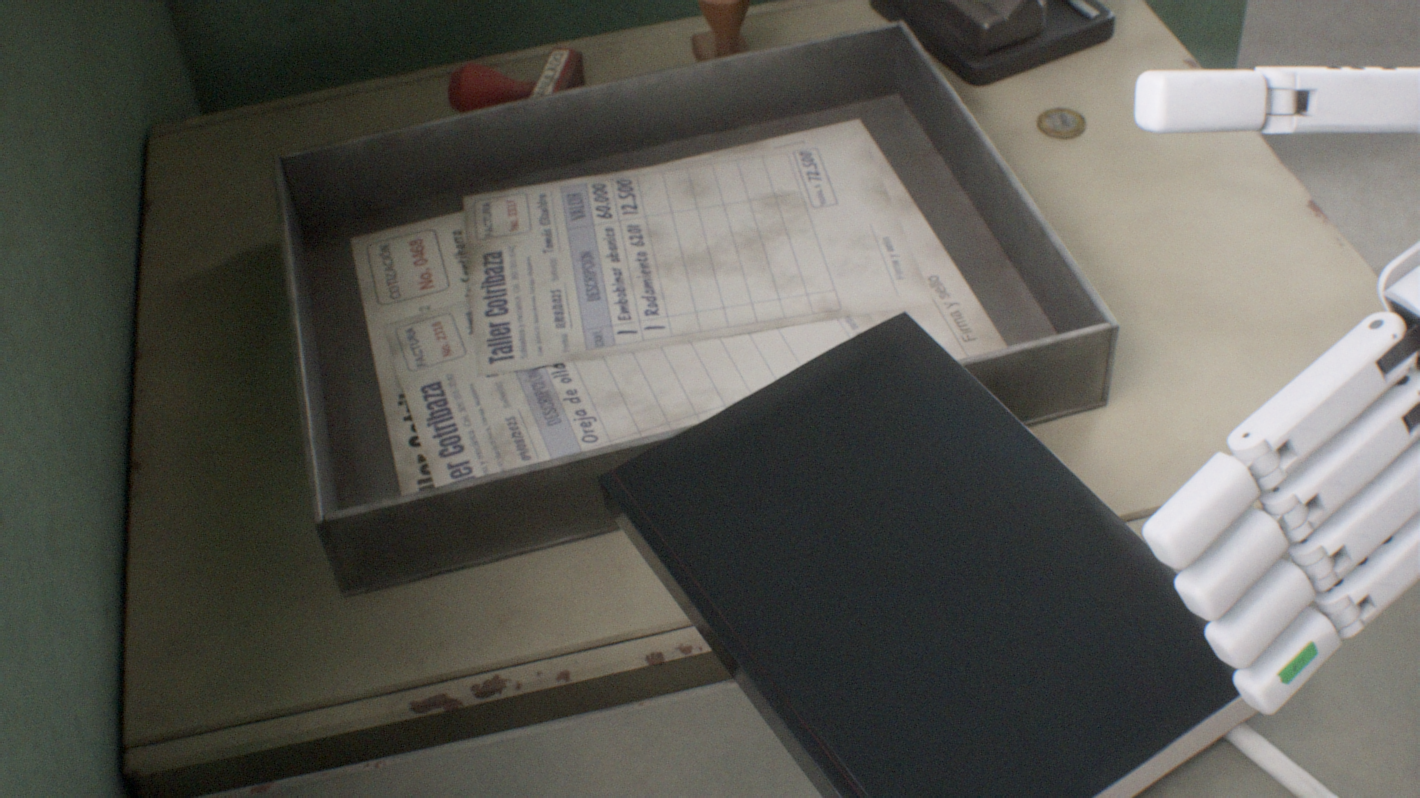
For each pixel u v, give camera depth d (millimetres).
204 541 668
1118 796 490
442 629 625
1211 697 493
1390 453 388
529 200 812
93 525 640
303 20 1102
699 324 733
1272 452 379
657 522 573
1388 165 1918
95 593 621
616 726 540
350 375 731
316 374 715
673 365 716
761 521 568
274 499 683
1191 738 492
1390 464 399
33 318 616
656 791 520
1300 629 402
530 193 816
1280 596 391
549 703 612
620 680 612
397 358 735
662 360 719
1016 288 739
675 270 762
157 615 640
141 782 590
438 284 772
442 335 744
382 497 674
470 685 605
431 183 820
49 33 727
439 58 1150
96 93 804
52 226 671
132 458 709
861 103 857
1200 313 723
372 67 1142
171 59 1046
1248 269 743
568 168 834
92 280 723
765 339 724
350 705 601
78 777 545
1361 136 1964
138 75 924
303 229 814
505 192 819
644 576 637
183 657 623
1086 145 822
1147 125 347
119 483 696
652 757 529
